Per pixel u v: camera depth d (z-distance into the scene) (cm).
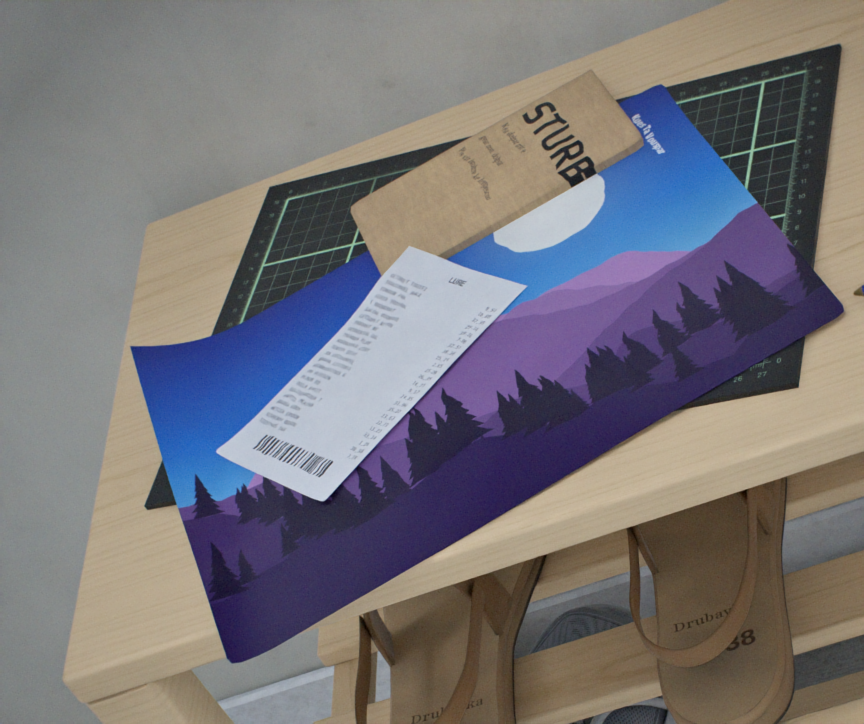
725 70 100.9
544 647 127.5
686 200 94.5
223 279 106.1
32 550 131.7
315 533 89.4
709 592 104.6
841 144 93.3
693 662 96.1
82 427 125.1
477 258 97.9
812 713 99.2
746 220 91.7
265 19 107.4
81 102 110.4
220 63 109.0
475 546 85.2
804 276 87.6
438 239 99.5
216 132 111.8
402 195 103.4
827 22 100.2
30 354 121.4
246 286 104.3
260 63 109.1
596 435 86.1
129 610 91.1
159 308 106.7
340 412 94.0
